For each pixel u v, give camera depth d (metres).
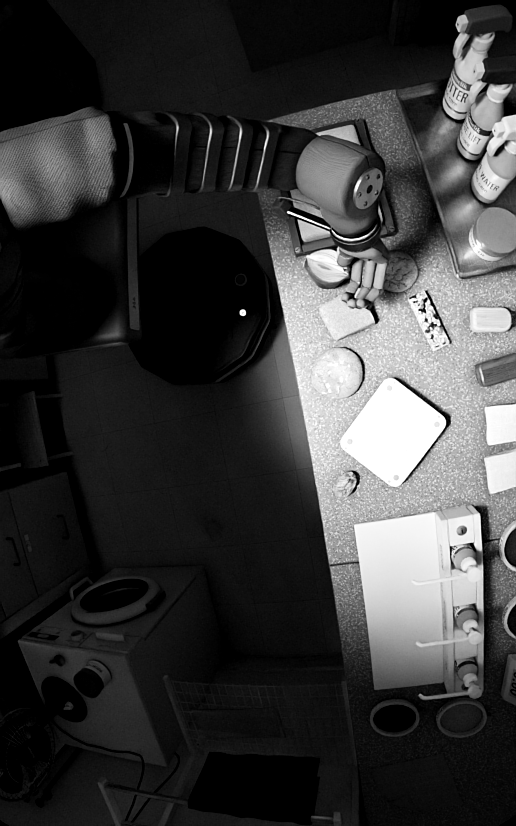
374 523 0.700
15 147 0.216
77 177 0.242
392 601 0.702
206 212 1.649
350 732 1.005
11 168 0.218
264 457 1.679
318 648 1.693
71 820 0.946
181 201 1.674
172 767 1.142
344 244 0.447
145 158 0.278
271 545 1.705
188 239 1.418
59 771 1.104
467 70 0.478
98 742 1.173
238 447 1.704
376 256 0.474
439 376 0.655
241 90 1.553
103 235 0.686
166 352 1.477
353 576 0.723
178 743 1.205
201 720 1.126
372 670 0.724
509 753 0.662
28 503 1.543
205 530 1.779
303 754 1.128
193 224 1.669
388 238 0.655
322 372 0.686
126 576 1.652
